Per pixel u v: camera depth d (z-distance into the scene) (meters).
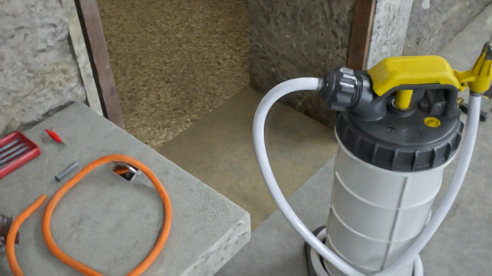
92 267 0.687
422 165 1.136
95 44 0.981
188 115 2.159
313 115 2.115
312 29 1.882
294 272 1.612
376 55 1.825
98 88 1.047
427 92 1.191
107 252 0.704
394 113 1.180
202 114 2.162
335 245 1.446
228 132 2.078
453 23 2.461
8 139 0.854
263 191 1.851
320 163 1.947
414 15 2.054
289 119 2.130
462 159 1.266
